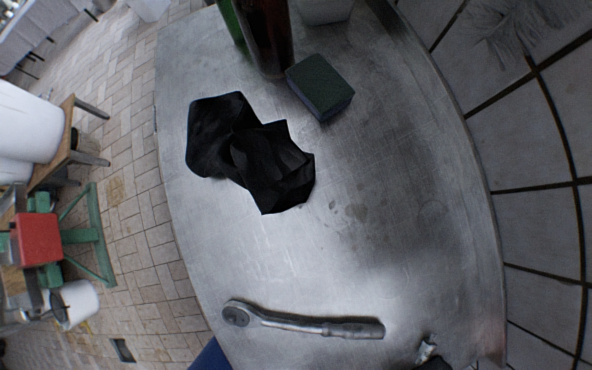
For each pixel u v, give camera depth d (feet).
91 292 3.259
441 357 0.900
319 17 1.056
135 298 3.484
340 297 0.967
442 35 0.781
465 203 1.013
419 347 0.928
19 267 1.194
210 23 1.145
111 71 4.145
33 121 1.740
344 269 0.984
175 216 1.000
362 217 1.012
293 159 0.892
